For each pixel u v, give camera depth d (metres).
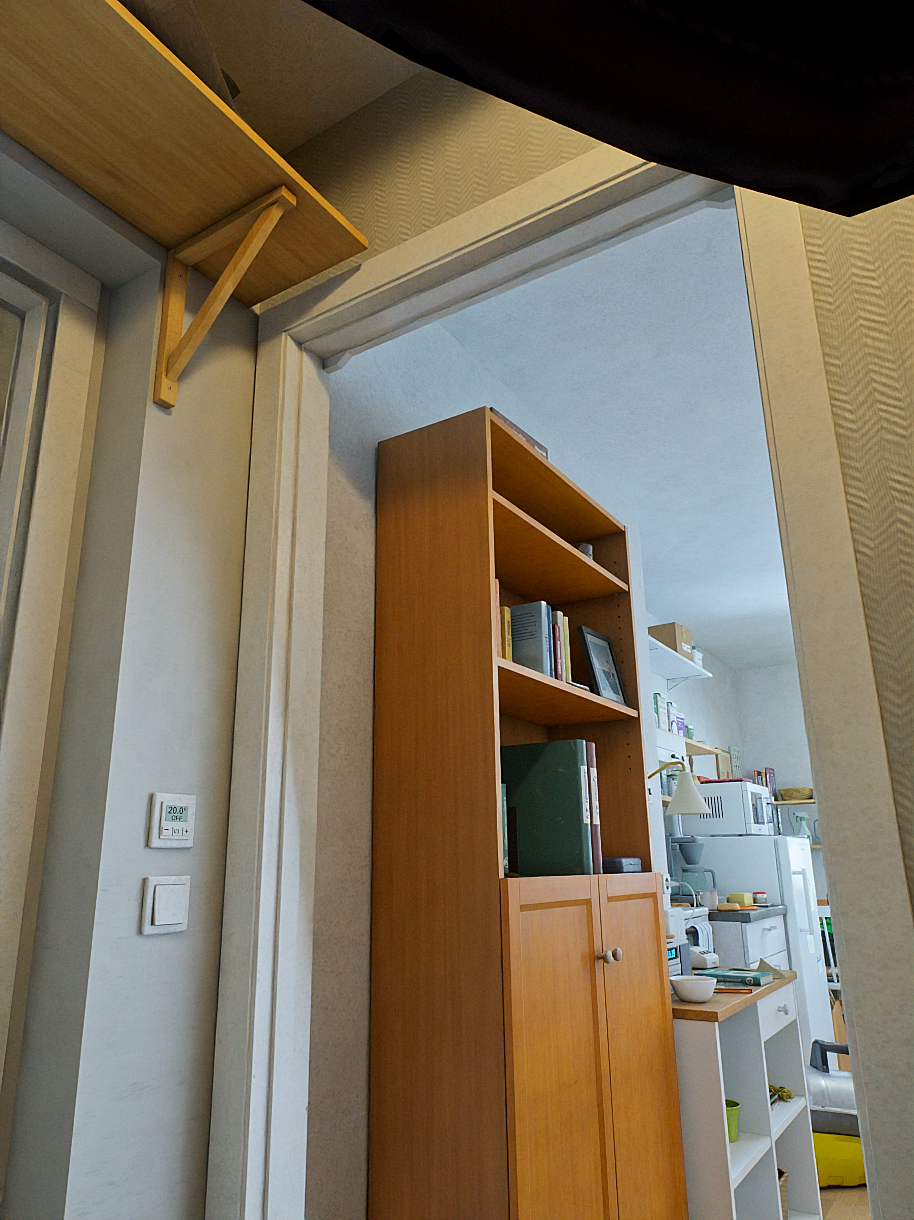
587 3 0.090
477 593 1.645
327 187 1.609
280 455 1.499
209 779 1.344
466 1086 1.421
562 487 2.089
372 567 1.815
